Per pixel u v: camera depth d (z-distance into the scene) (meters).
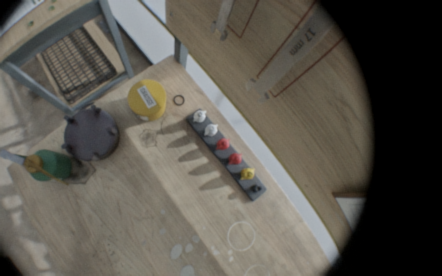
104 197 0.434
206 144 0.453
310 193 0.304
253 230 0.416
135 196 0.434
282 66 0.171
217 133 0.455
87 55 1.298
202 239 0.413
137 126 0.472
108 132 0.396
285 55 0.160
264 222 0.420
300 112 0.226
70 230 0.416
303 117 0.226
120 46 0.987
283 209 0.426
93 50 1.306
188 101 0.486
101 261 0.402
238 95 0.329
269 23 0.186
